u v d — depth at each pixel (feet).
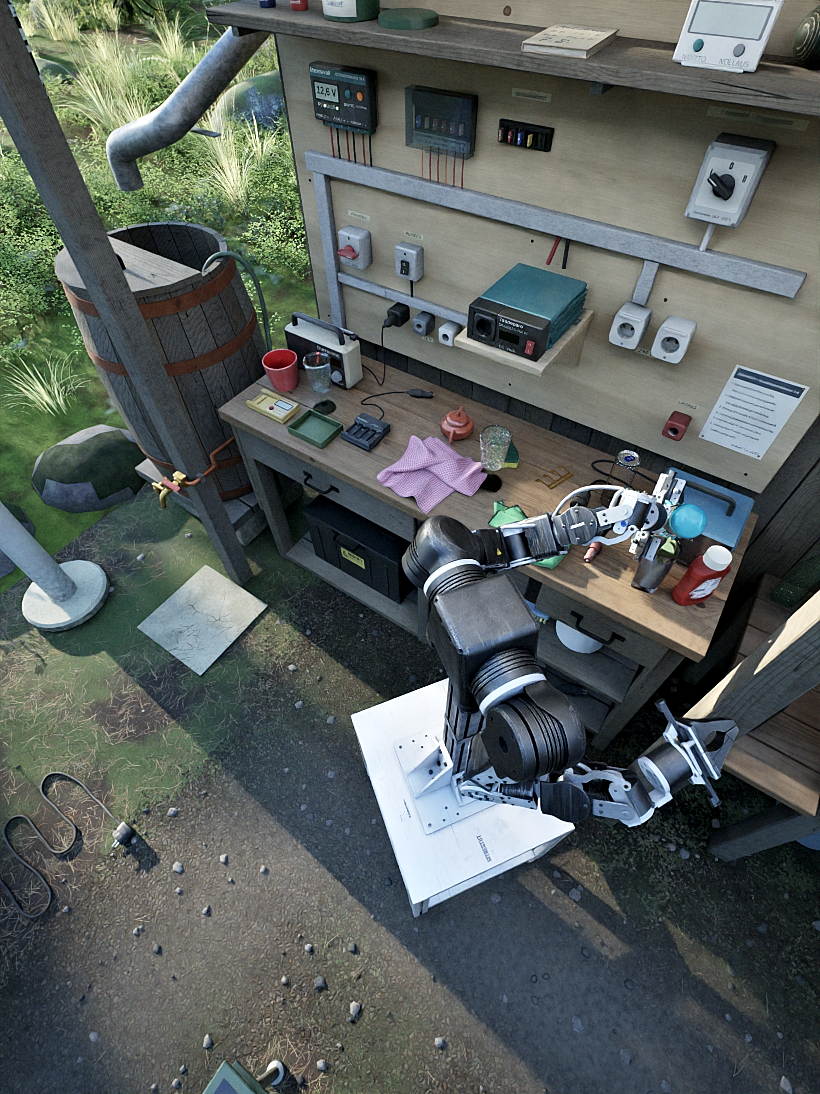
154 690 6.482
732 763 4.023
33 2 28.670
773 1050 4.520
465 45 3.015
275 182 14.599
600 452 5.101
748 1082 4.406
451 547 2.690
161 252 6.206
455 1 3.436
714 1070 4.450
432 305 5.045
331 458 5.093
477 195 4.103
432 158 4.183
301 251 11.824
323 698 6.400
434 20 3.300
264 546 7.770
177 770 5.928
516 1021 4.648
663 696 6.371
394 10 3.392
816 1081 4.407
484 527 4.569
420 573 2.788
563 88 3.420
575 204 3.827
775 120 2.974
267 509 6.787
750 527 4.536
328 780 5.847
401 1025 4.639
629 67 2.698
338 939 5.007
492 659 2.368
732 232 3.421
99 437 8.440
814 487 4.339
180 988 4.805
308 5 3.760
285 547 7.408
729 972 4.818
